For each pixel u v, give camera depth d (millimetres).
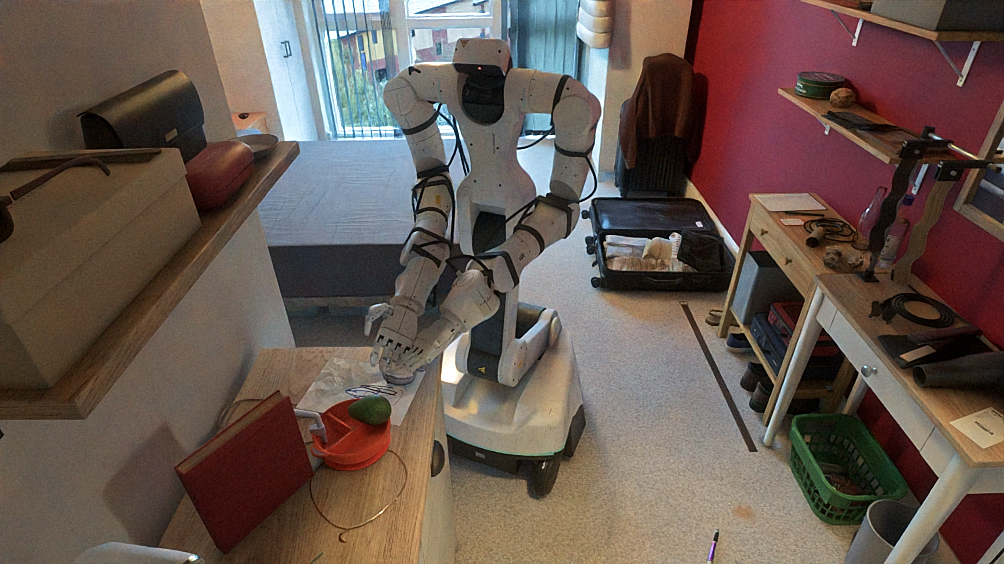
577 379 2049
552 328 2034
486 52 1263
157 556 631
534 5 4490
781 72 2611
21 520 688
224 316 1218
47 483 730
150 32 963
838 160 2179
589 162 1343
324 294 2554
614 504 1941
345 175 3071
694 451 2125
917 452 1772
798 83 2142
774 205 2198
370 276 2516
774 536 1829
